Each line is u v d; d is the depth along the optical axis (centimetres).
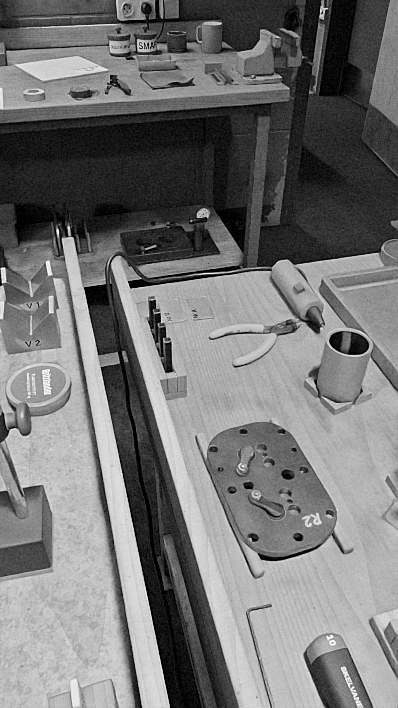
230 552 56.2
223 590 46.0
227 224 284.5
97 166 247.0
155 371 66.8
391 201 316.2
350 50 453.5
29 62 193.7
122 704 42.3
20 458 60.2
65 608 47.8
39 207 251.9
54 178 245.3
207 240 237.0
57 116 158.5
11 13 202.7
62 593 48.8
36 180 243.7
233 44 229.9
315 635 50.1
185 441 67.4
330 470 64.2
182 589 120.3
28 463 59.7
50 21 207.5
